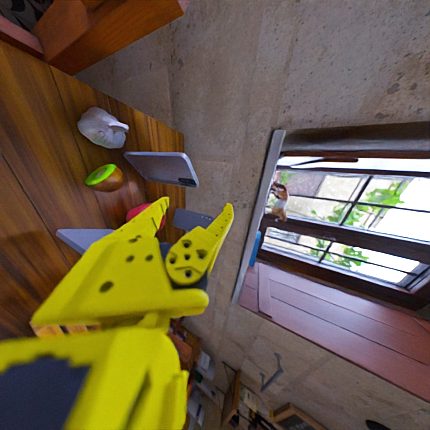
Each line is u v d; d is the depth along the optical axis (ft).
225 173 1.285
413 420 1.350
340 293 2.036
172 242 1.508
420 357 1.324
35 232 0.512
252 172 1.166
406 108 0.688
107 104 0.638
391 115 0.718
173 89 1.213
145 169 0.857
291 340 1.731
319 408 2.001
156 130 0.947
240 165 1.192
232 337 2.424
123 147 0.755
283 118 0.931
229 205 0.370
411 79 0.651
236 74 0.961
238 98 1.011
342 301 1.895
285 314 1.628
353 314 1.713
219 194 1.405
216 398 4.449
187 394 2.780
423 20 0.586
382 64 0.675
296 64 0.807
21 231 0.480
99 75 1.557
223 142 1.185
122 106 0.703
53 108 0.486
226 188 1.340
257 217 1.235
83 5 0.461
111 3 0.415
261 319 1.858
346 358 1.262
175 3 0.389
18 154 0.438
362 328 1.550
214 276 1.978
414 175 1.527
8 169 0.427
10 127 0.414
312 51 0.760
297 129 0.928
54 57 0.636
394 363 1.258
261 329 1.937
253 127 1.036
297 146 1.429
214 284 2.056
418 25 0.596
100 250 0.185
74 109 0.537
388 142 1.063
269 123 0.982
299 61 0.797
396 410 1.394
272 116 0.958
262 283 2.055
